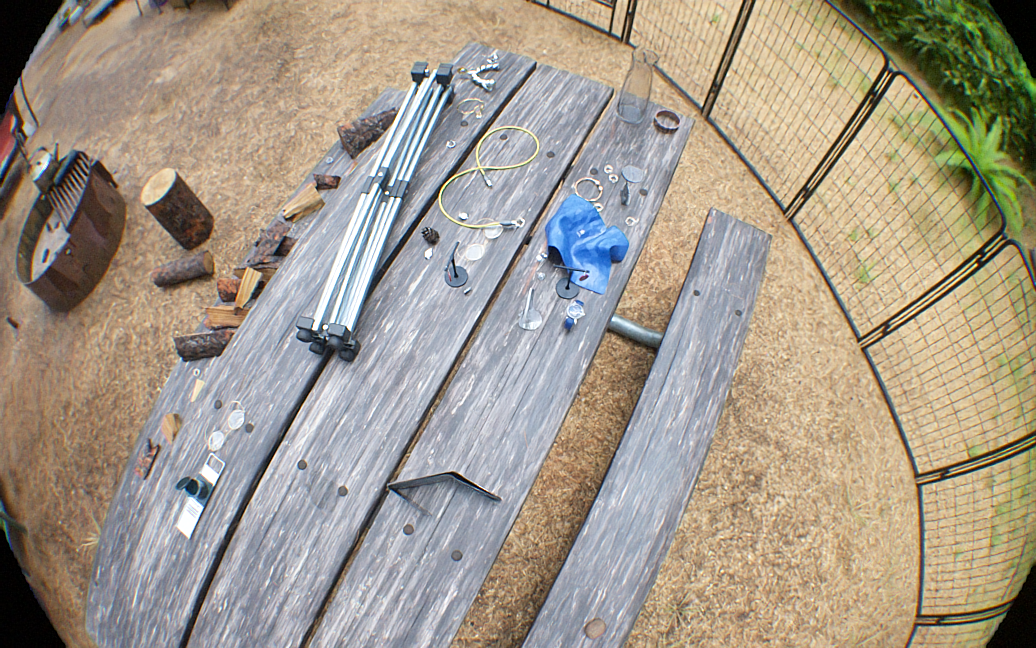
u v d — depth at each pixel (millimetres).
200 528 799
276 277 1021
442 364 956
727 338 1333
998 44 1720
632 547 1113
